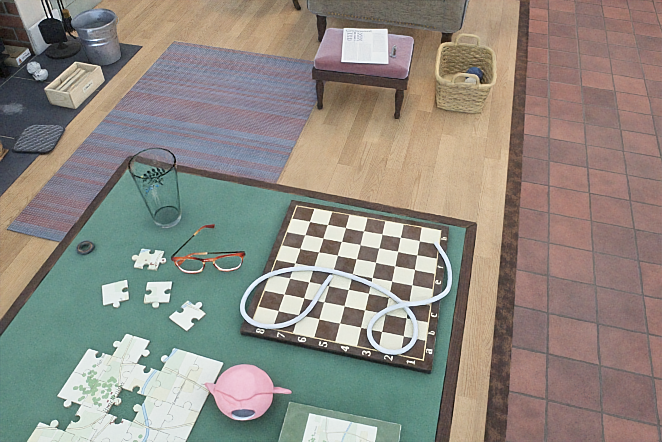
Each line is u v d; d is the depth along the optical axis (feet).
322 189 7.499
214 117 8.541
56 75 9.338
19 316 3.317
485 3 11.203
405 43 8.392
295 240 3.678
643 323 6.081
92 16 9.481
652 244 6.863
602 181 7.637
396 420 2.900
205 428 2.865
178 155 7.935
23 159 7.872
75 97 8.616
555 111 8.727
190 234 3.771
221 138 8.197
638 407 5.421
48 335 3.231
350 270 3.511
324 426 2.732
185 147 8.055
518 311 6.189
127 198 4.002
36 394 2.981
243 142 8.136
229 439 2.827
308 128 8.392
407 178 7.654
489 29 10.478
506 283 6.439
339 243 3.662
